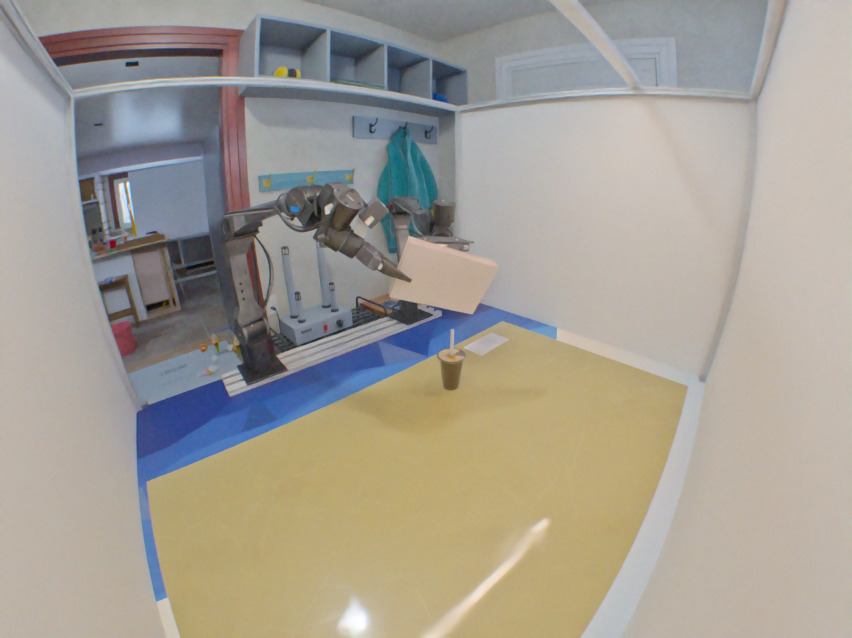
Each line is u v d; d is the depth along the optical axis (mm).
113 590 186
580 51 1457
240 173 1423
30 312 241
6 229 191
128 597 205
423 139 2246
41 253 293
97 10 616
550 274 1138
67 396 298
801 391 150
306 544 416
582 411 723
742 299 520
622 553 377
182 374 2090
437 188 2274
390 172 2035
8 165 185
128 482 408
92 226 3967
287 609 310
